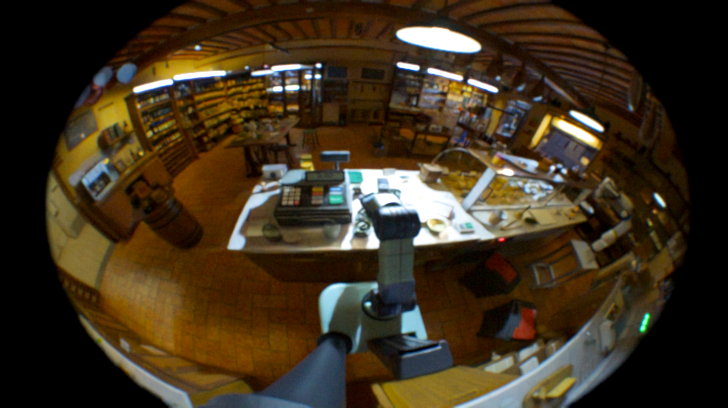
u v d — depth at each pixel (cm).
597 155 184.3
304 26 136.3
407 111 480.7
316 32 166.9
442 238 87.6
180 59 107.9
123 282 73.7
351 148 366.1
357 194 108.6
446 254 121.2
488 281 121.8
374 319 38.9
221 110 340.3
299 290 136.2
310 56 319.1
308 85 382.5
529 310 85.8
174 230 117.3
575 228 232.1
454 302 136.9
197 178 245.2
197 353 59.9
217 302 109.4
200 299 105.9
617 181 146.5
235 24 53.0
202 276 124.7
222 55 176.9
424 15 75.7
